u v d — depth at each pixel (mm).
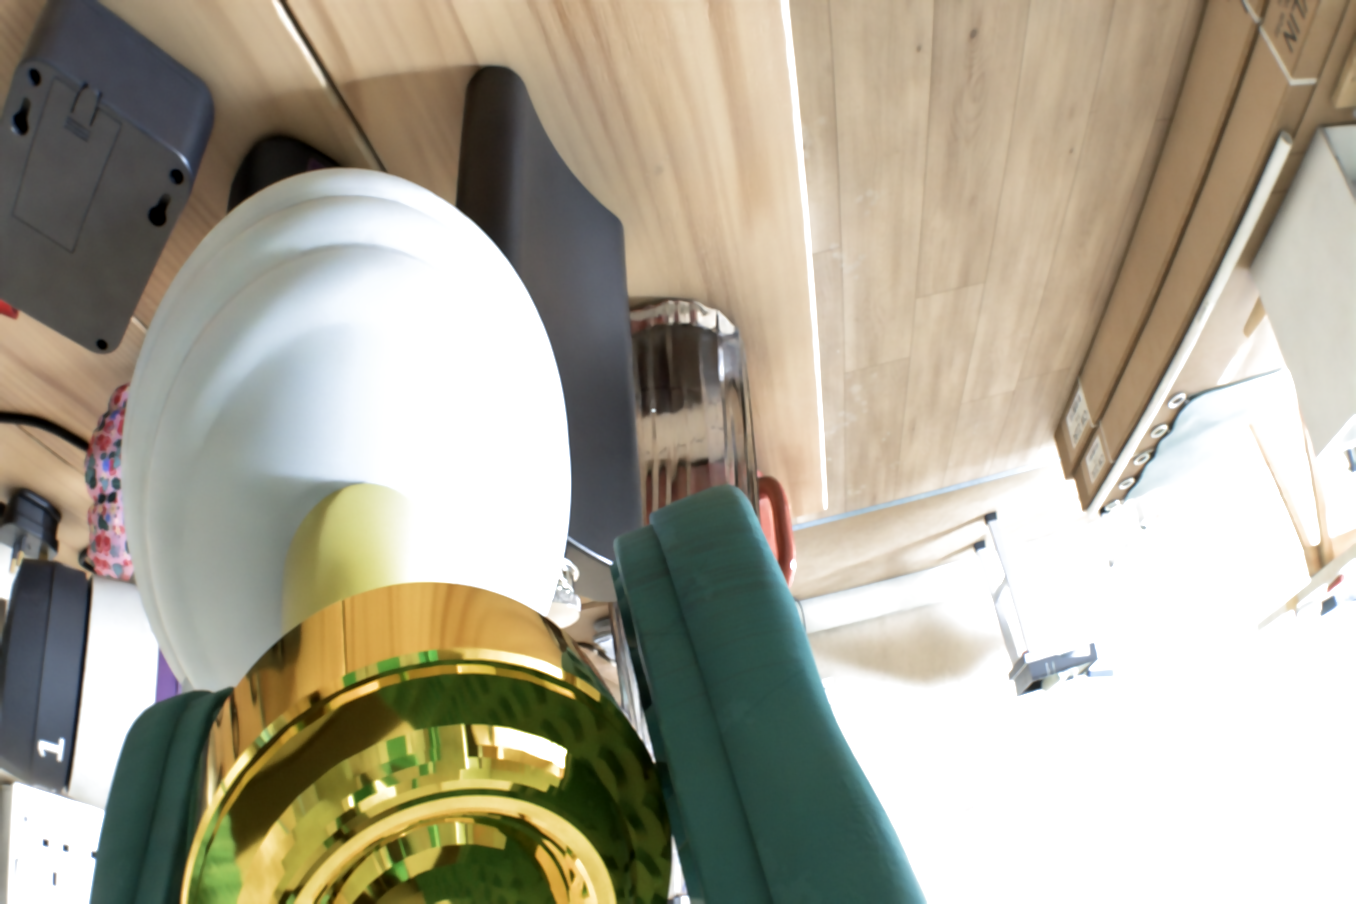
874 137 1277
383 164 257
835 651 3202
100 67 168
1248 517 2804
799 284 339
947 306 1697
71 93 160
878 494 2500
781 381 401
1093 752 2736
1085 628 2913
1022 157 1320
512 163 219
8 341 279
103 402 335
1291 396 2259
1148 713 2707
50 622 135
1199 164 1143
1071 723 2806
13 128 158
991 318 1747
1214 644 2693
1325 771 2312
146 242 208
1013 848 2716
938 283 1626
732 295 341
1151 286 1449
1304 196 945
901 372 1910
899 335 1777
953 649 3060
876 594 3216
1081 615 2936
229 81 213
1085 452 2058
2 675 124
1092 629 2902
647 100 251
